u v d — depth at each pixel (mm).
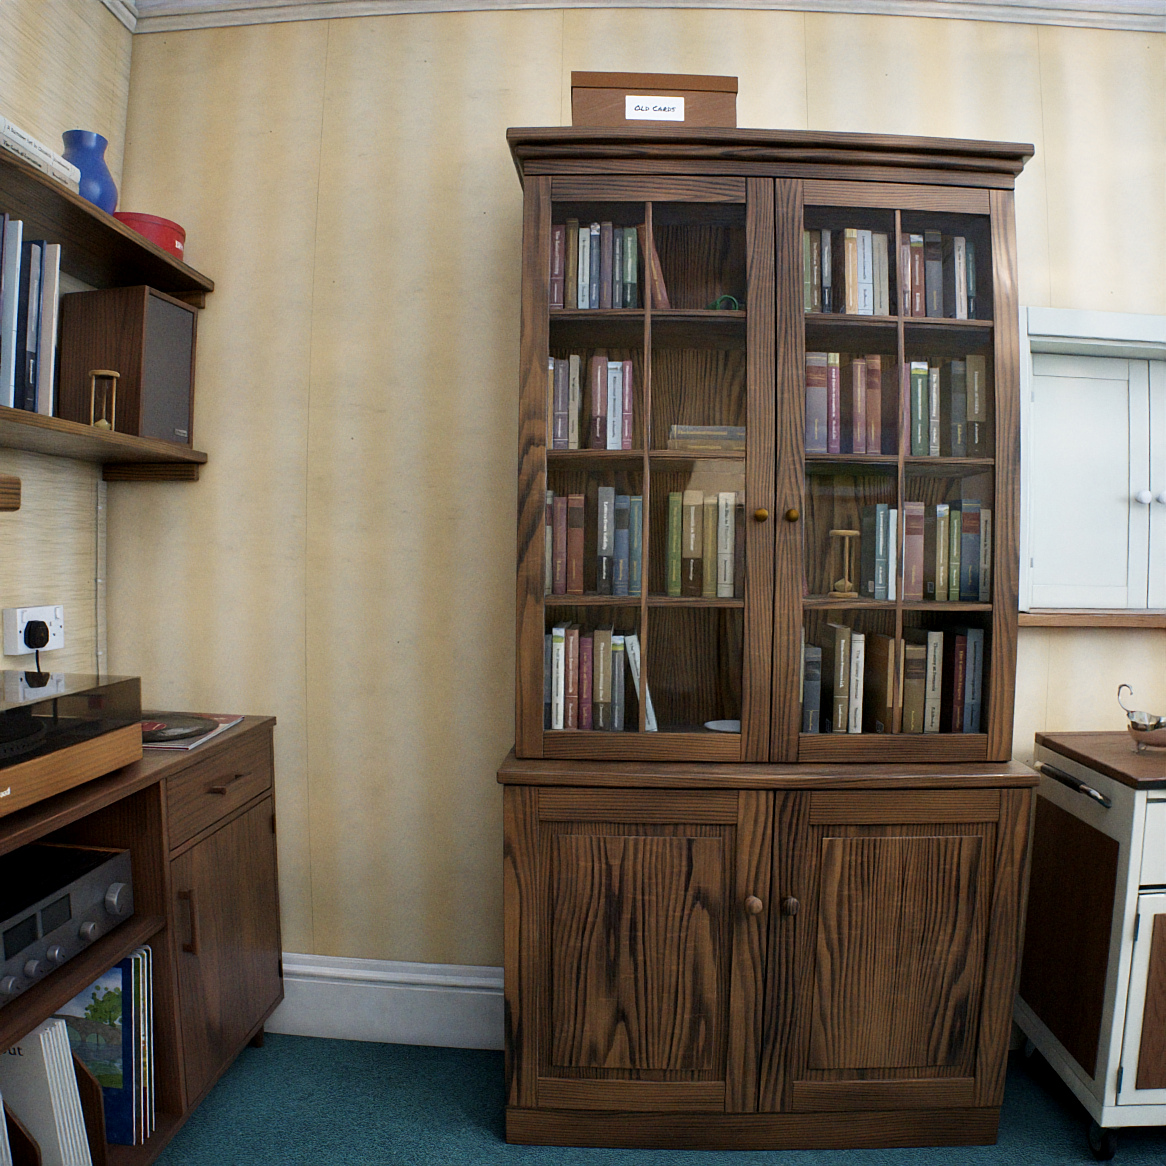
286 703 1909
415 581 1890
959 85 1812
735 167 1550
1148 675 1833
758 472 1566
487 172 1858
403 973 1905
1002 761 1575
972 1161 1476
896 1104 1514
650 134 1525
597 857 1524
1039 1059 1726
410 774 1903
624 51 1839
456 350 1872
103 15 1764
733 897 1521
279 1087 1698
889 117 1820
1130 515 1922
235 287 1887
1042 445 1929
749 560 1571
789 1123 1530
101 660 1902
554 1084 1537
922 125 1818
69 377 1693
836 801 1502
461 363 1873
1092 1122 1482
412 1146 1534
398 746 1902
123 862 1352
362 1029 1903
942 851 1501
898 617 1566
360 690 1901
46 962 1140
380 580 1893
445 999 1893
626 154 1545
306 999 1906
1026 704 1846
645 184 1558
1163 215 1801
